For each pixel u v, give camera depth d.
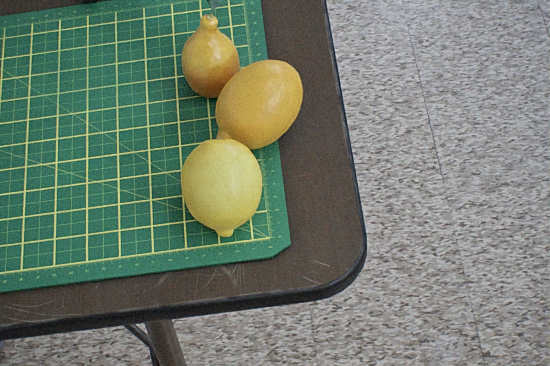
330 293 0.870
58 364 1.694
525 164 1.814
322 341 1.669
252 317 1.706
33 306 0.879
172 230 0.903
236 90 0.905
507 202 1.776
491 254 1.724
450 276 1.709
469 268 1.714
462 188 1.800
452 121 1.881
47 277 0.890
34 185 0.945
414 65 1.961
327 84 0.979
